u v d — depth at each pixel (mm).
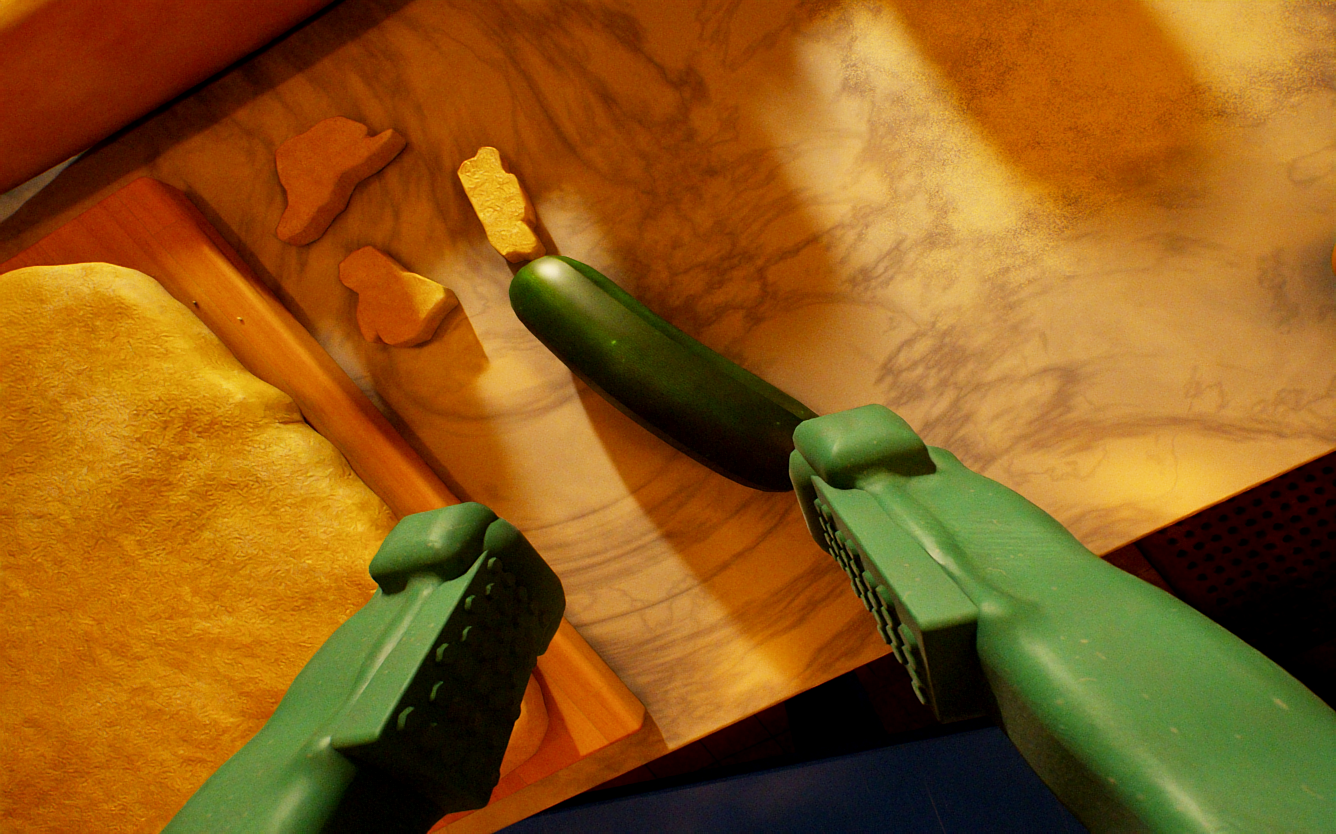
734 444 154
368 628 61
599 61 195
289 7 183
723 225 196
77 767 181
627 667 209
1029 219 190
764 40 191
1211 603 1059
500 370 204
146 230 192
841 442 61
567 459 205
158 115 205
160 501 174
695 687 208
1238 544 1061
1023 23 186
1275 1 181
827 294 196
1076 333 192
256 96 203
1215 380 190
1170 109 185
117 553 176
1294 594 1048
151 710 178
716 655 207
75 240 193
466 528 69
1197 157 186
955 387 195
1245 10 182
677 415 154
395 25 198
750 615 205
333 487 175
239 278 193
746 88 193
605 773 212
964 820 268
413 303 193
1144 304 190
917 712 1119
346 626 63
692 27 192
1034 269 191
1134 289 190
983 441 196
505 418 205
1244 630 1058
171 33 173
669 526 205
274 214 205
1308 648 1061
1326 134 183
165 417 170
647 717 210
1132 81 185
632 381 154
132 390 171
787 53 191
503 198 189
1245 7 182
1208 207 187
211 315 193
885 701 1120
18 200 210
